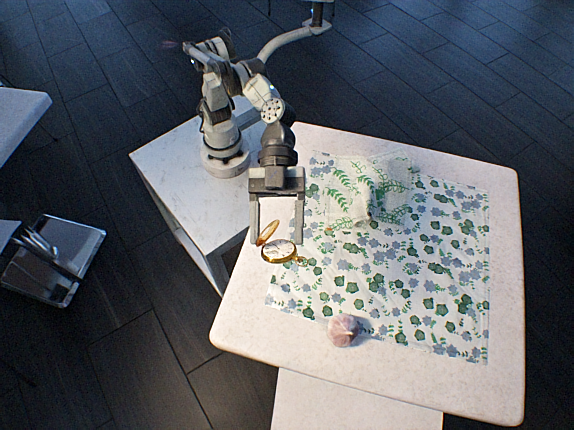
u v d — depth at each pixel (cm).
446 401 57.8
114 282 151.6
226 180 104.5
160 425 122.6
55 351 136.3
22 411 124.1
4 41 258.0
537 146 186.7
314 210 78.2
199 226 96.8
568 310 139.3
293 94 210.1
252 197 49.8
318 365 61.8
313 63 225.3
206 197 101.6
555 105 204.2
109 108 208.9
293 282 69.8
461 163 84.2
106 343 138.1
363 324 65.2
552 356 130.2
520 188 172.2
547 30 249.0
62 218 167.3
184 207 100.0
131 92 215.7
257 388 129.0
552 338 133.8
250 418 123.7
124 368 133.1
